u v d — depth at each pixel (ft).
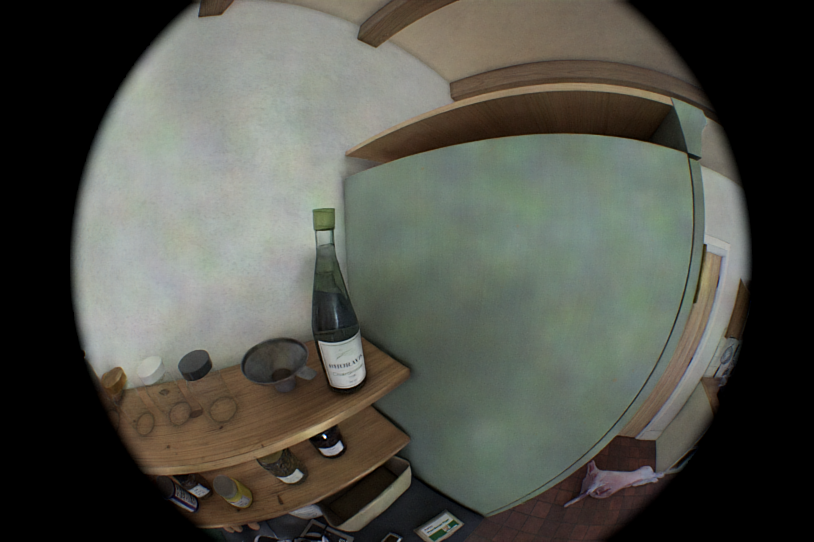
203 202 0.698
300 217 1.231
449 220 0.849
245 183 0.890
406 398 1.333
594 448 0.371
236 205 0.877
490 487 0.833
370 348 1.357
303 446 1.095
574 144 0.431
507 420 0.749
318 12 0.623
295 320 1.295
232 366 0.883
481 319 0.813
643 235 0.320
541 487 0.528
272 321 1.156
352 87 1.237
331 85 1.101
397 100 1.618
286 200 1.130
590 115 0.442
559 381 0.570
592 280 0.478
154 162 0.325
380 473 1.693
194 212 0.661
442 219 0.873
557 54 0.954
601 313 0.457
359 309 1.539
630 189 0.327
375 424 1.507
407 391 1.302
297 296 1.294
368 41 1.097
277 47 0.625
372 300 1.378
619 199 0.366
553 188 0.529
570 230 0.515
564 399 0.545
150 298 0.430
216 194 0.756
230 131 0.699
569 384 0.536
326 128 1.205
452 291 0.899
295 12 0.486
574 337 0.533
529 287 0.650
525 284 0.660
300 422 0.658
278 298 1.183
